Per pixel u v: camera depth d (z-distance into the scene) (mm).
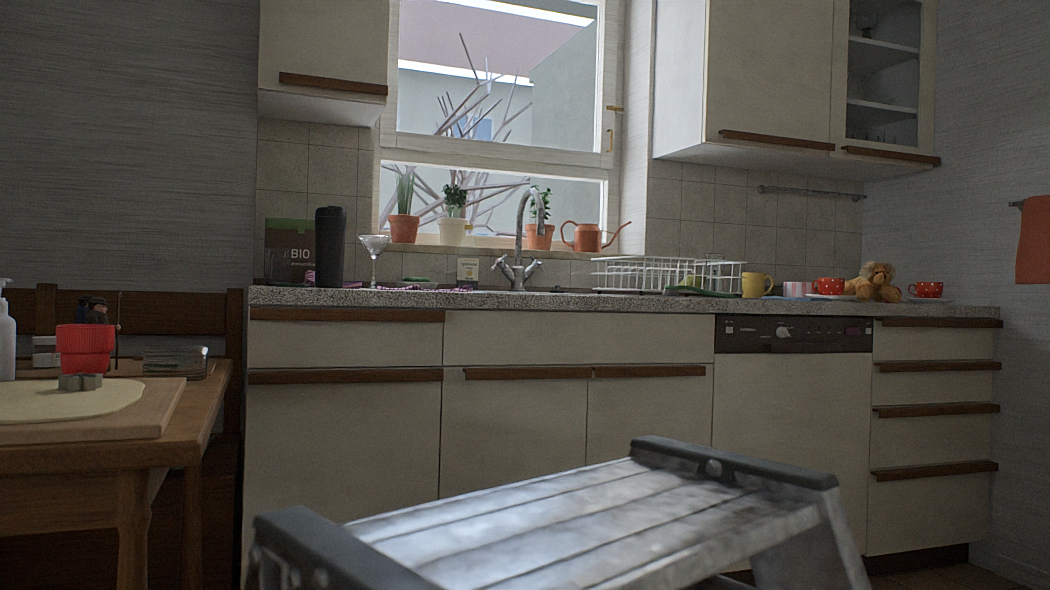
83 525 794
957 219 2519
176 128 2010
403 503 1673
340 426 1619
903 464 2243
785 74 2365
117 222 1960
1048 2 2243
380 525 486
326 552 387
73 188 1922
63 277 1916
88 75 1931
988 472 2382
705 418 1974
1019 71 2324
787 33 2366
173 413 937
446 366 1726
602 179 2717
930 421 2283
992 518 2370
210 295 2011
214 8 2040
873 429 2196
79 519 793
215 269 2051
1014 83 2339
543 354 1796
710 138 2262
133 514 805
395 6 2403
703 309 1942
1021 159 2311
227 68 2055
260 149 2085
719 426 1991
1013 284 2324
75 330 1135
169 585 1573
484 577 404
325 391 1606
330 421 1610
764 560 605
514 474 1772
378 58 1884
